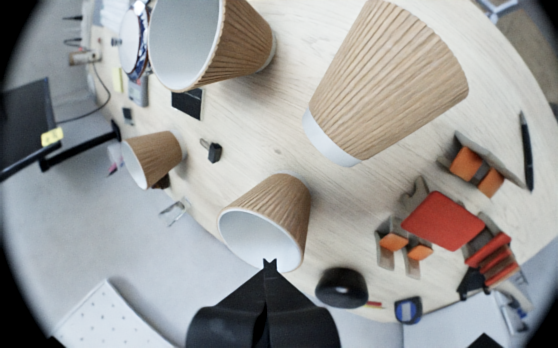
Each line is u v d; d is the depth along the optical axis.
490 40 0.075
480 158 0.106
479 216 0.147
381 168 0.188
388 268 0.172
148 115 0.321
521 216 0.114
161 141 0.249
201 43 0.147
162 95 0.272
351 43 0.086
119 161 0.332
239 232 0.197
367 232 0.237
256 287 0.063
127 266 0.265
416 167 0.170
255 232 0.213
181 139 0.293
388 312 0.341
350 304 0.251
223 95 0.223
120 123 0.421
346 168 0.206
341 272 0.279
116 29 0.212
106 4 0.195
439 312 0.294
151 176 0.227
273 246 0.203
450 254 0.195
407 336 0.321
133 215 0.367
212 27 0.144
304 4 0.136
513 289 0.170
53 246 0.152
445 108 0.077
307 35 0.152
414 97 0.074
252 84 0.201
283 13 0.148
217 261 0.410
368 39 0.074
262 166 0.253
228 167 0.282
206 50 0.157
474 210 0.154
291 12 0.145
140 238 0.336
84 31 0.281
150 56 0.104
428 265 0.222
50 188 0.217
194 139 0.286
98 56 0.313
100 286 0.179
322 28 0.144
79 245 0.209
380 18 0.065
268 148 0.235
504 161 0.113
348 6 0.124
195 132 0.277
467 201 0.155
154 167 0.230
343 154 0.124
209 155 0.264
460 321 0.212
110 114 0.443
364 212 0.224
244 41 0.106
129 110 0.343
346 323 0.389
